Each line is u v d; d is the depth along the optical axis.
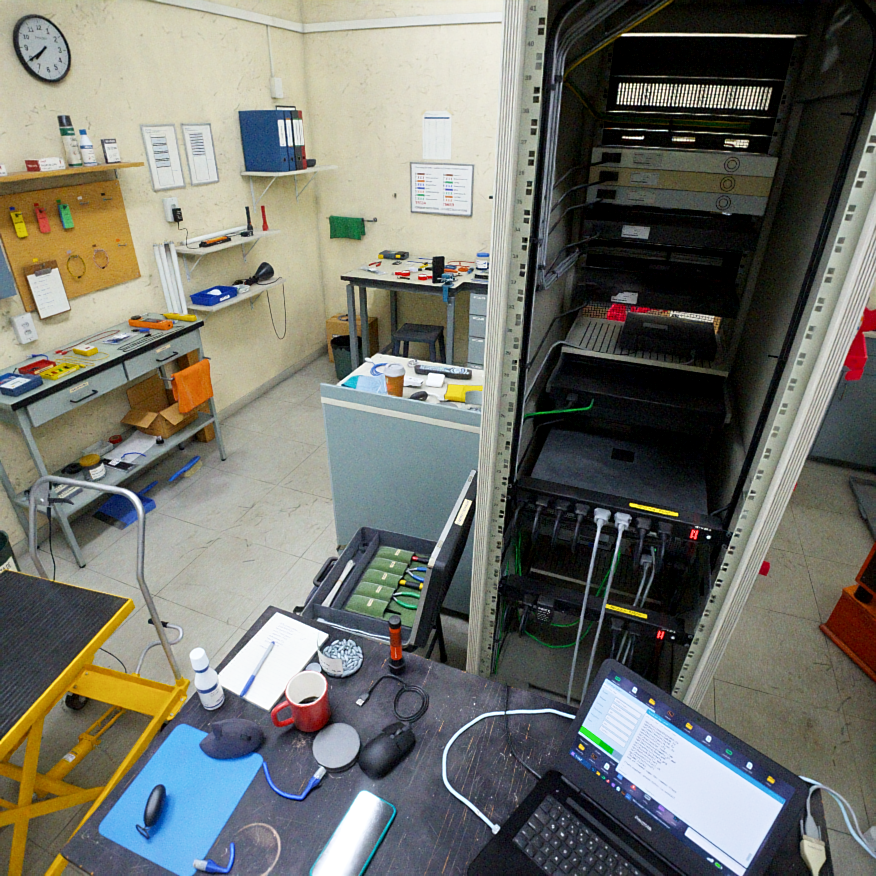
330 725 1.046
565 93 1.215
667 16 1.378
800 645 2.128
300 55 3.669
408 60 3.490
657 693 0.895
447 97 3.516
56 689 1.254
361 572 1.817
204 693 1.053
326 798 0.941
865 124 0.853
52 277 2.377
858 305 0.763
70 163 2.270
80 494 2.451
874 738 1.781
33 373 2.221
